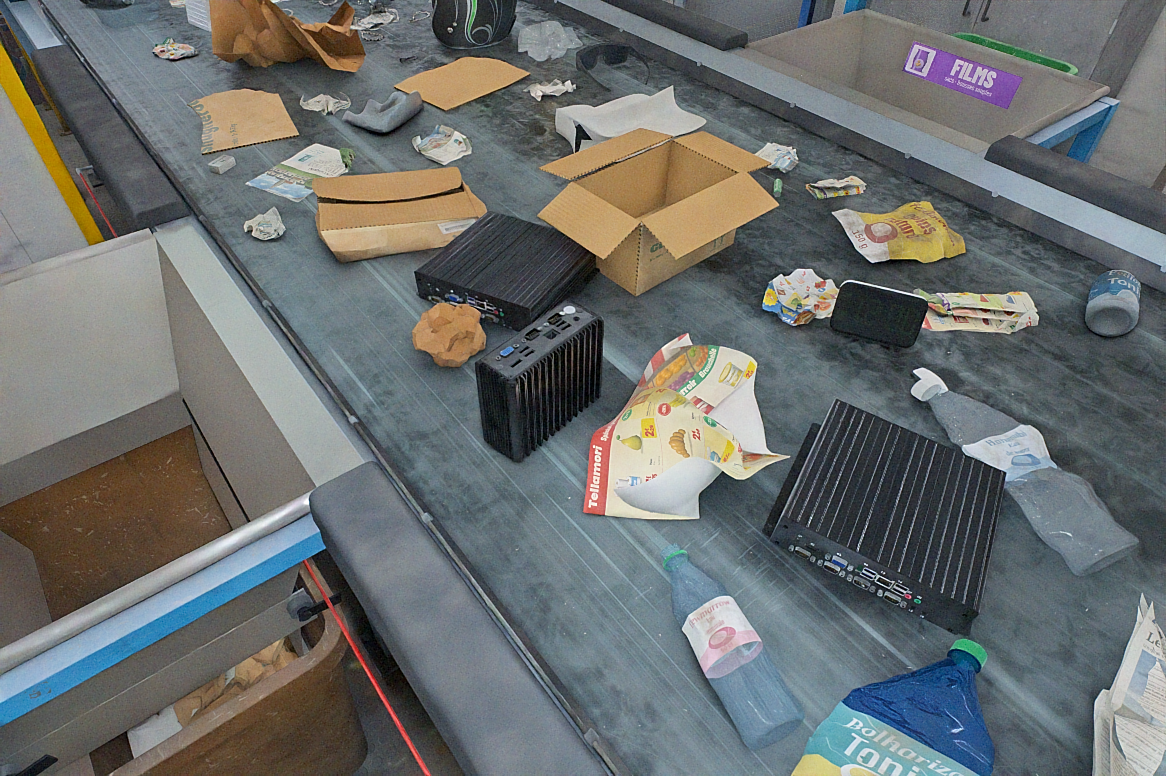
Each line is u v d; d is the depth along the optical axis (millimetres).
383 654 1656
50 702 789
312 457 826
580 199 1143
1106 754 646
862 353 1081
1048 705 712
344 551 712
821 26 1891
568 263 1128
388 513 738
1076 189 1268
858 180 1420
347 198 1271
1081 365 1069
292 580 941
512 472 910
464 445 941
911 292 1191
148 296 1177
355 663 1653
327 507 743
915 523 791
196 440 1313
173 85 1742
